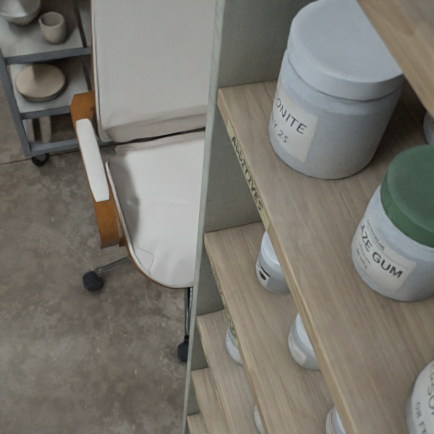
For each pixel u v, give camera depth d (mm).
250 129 501
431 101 224
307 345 594
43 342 1922
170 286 1595
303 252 436
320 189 470
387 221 374
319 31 416
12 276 2045
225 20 468
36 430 1768
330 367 389
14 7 1973
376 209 386
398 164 375
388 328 407
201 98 1713
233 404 849
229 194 671
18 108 2027
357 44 411
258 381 625
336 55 403
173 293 2055
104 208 1441
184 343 1904
